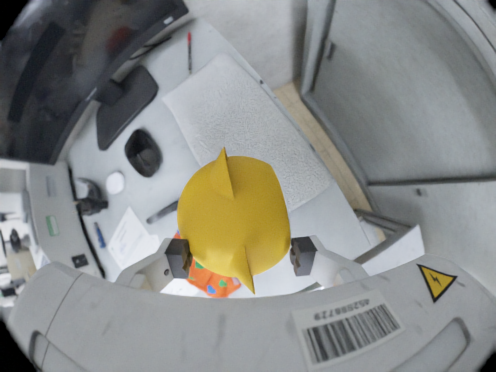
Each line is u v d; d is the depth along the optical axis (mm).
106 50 168
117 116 299
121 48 187
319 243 91
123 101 298
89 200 247
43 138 174
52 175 258
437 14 81
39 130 154
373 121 479
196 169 277
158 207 285
